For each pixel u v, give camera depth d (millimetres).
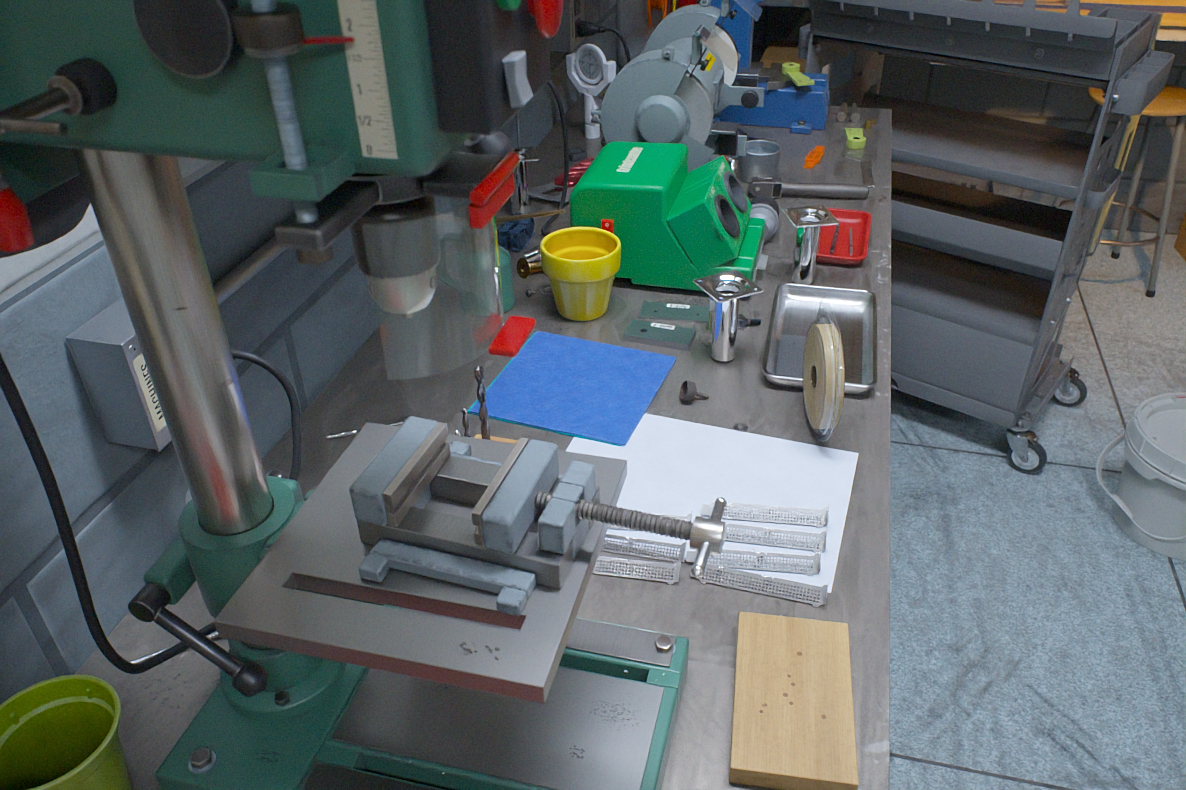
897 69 3406
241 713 700
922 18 1973
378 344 1201
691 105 1416
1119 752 1716
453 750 671
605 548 886
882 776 690
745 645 767
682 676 736
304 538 602
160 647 800
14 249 453
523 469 582
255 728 691
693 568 527
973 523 2222
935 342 2347
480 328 1230
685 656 742
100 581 810
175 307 530
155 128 422
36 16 405
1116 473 2365
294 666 695
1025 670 1870
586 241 1261
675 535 552
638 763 660
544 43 444
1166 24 2511
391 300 489
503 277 1236
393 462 590
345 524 613
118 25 398
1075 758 1707
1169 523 2075
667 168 1267
